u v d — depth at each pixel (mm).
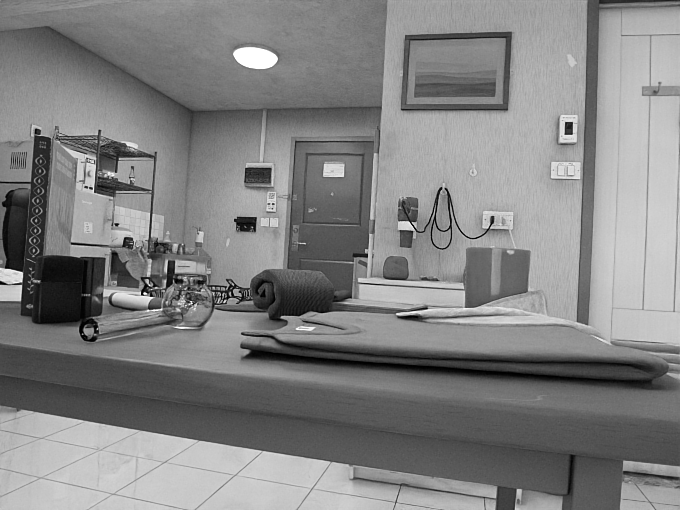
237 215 5134
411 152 2223
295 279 553
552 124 2086
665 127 2065
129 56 3905
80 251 3064
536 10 2118
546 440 236
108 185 3909
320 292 572
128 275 4136
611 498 257
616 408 242
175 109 5003
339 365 314
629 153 2095
